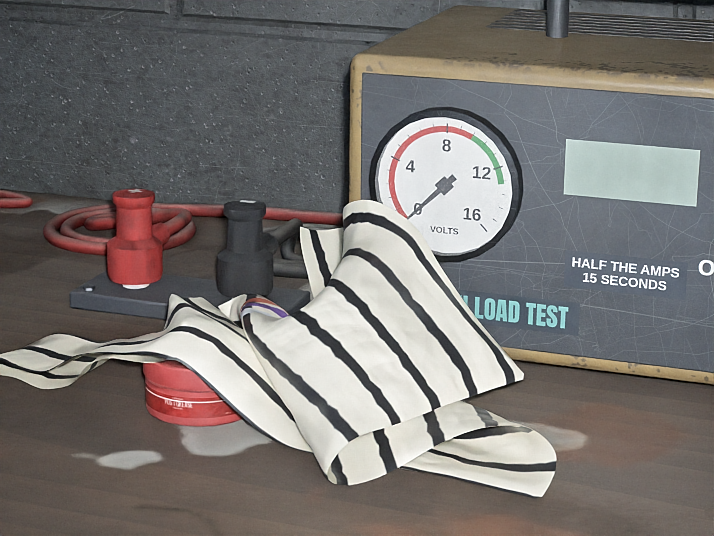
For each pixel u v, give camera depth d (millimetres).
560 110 965
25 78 1420
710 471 901
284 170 1365
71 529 827
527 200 986
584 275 987
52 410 973
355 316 927
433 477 890
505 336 1014
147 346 944
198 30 1359
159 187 1407
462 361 925
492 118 979
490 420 888
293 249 1236
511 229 994
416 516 845
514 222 992
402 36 1060
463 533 827
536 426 957
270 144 1363
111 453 915
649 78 948
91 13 1388
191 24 1361
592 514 849
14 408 975
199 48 1360
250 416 924
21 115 1431
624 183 964
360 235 991
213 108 1371
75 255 1264
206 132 1379
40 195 1428
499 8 1175
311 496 866
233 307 1056
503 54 1003
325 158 1351
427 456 901
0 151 1447
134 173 1411
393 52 1005
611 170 964
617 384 1021
